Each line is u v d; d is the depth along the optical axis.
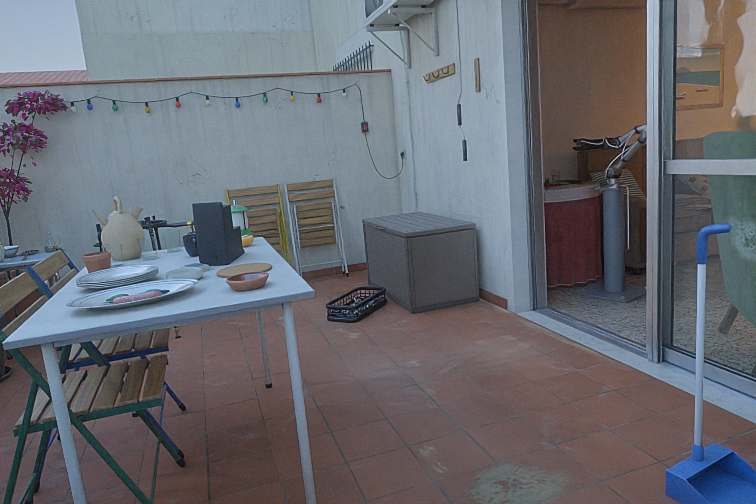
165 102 4.340
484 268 3.755
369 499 1.735
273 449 2.085
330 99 4.770
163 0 6.836
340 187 4.914
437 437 2.067
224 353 3.188
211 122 4.475
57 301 1.621
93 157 4.229
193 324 3.830
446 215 4.218
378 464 1.924
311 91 4.706
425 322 3.428
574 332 3.030
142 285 1.635
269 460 2.011
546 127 4.610
